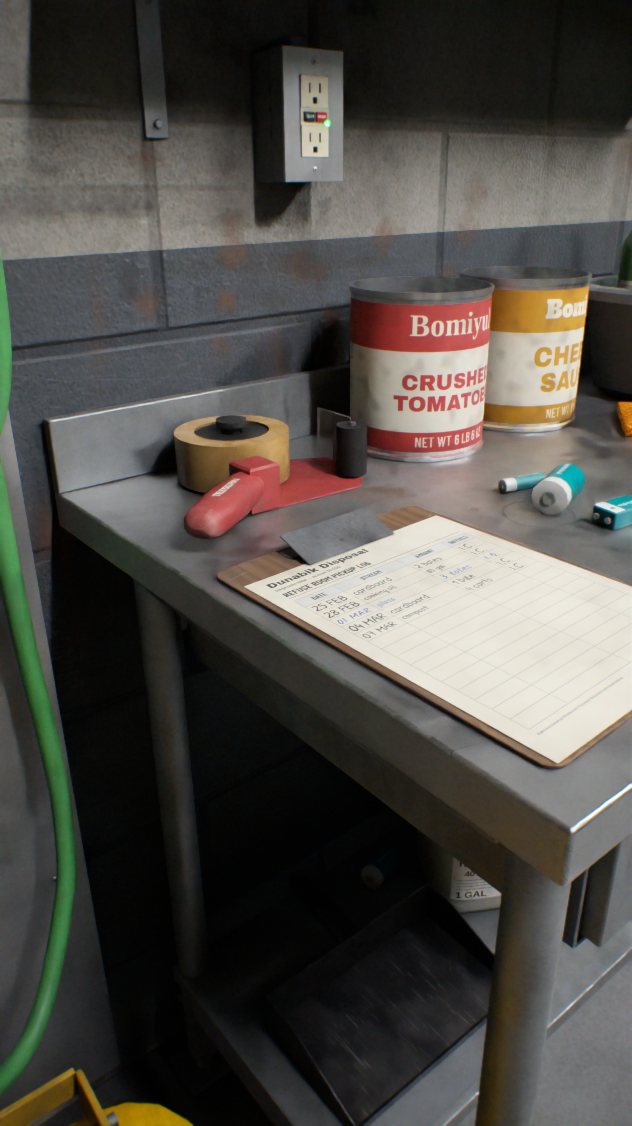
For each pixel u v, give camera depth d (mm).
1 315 639
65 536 863
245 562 669
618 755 448
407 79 949
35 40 697
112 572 913
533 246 1177
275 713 811
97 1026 1125
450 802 464
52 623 886
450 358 866
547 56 1076
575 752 446
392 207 995
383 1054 993
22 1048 850
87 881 1030
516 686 503
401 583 631
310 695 551
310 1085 963
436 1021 1031
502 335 969
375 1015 1039
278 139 821
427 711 487
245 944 1143
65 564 873
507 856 520
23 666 825
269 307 931
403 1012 1043
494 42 1012
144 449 869
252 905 1255
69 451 817
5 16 678
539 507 764
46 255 760
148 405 855
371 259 1001
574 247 1236
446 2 949
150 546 707
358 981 1084
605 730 463
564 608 593
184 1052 1209
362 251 988
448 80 987
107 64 740
